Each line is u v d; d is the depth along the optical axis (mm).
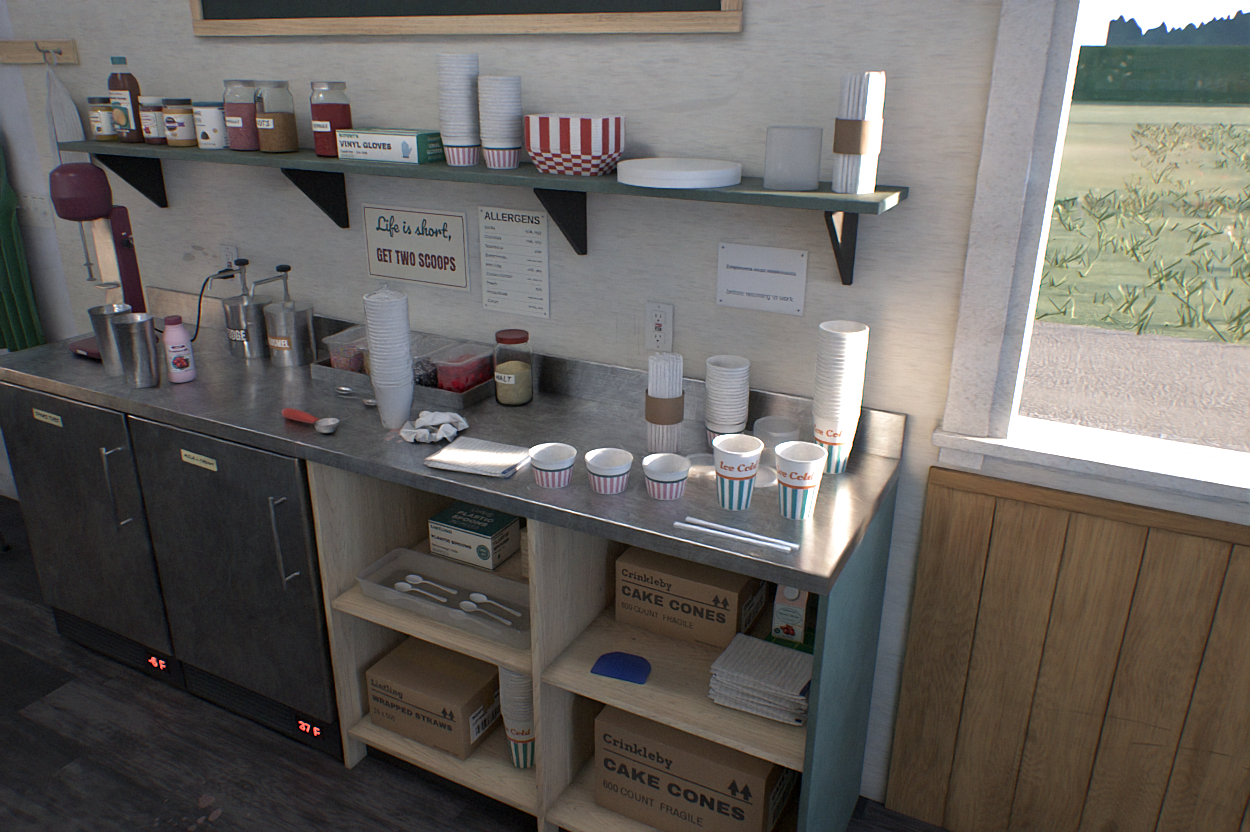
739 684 1840
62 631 2872
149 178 2746
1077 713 1964
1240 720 1812
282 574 2156
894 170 1800
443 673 2302
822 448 1699
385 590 2250
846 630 1752
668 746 1950
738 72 1881
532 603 1888
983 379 1831
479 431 2097
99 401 2342
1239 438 4526
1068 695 1961
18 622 2987
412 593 2238
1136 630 1851
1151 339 6130
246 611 2343
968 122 1712
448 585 2273
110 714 2572
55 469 2558
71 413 2432
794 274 1955
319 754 2430
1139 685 1883
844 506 1756
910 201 1804
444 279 2400
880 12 1723
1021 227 1723
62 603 2783
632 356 2213
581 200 2114
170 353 2362
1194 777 1889
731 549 1599
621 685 1914
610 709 2057
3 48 2923
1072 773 2013
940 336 1859
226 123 2377
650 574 2043
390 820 2221
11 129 3061
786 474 1669
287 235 2622
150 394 2313
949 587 2009
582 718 2176
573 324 2263
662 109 1982
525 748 2189
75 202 2446
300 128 2474
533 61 2089
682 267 2078
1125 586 1835
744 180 1874
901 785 2227
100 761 2401
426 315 2474
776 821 2009
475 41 2142
